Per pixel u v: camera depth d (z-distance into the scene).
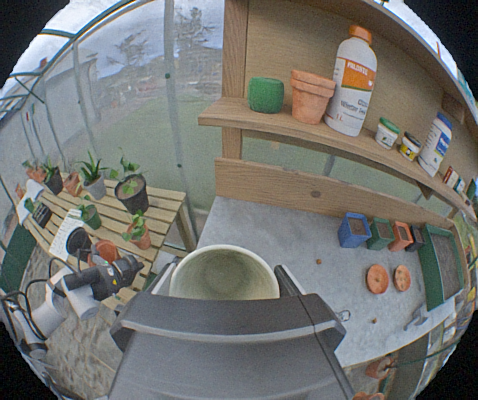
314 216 0.620
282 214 0.622
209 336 0.053
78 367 0.479
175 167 2.243
